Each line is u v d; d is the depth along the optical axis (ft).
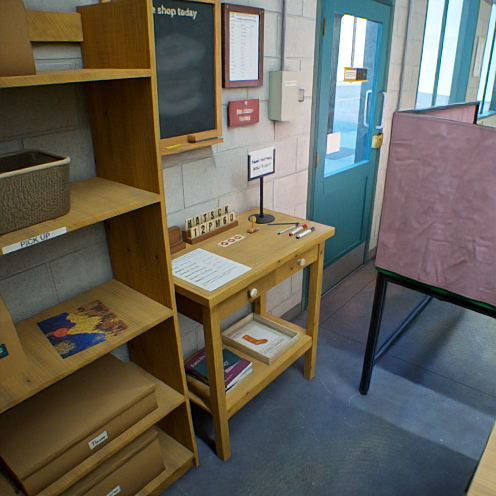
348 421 6.805
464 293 5.478
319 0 6.707
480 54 15.989
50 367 3.597
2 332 3.274
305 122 7.506
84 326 4.175
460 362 8.225
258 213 6.782
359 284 10.903
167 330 4.785
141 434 5.001
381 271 6.173
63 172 3.230
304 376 7.708
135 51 3.429
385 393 7.415
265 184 7.110
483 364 8.175
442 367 8.081
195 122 5.392
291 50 6.548
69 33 3.647
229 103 5.734
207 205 6.124
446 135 4.884
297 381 7.625
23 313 4.209
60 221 3.279
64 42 3.712
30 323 4.162
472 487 2.476
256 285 5.354
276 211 6.935
